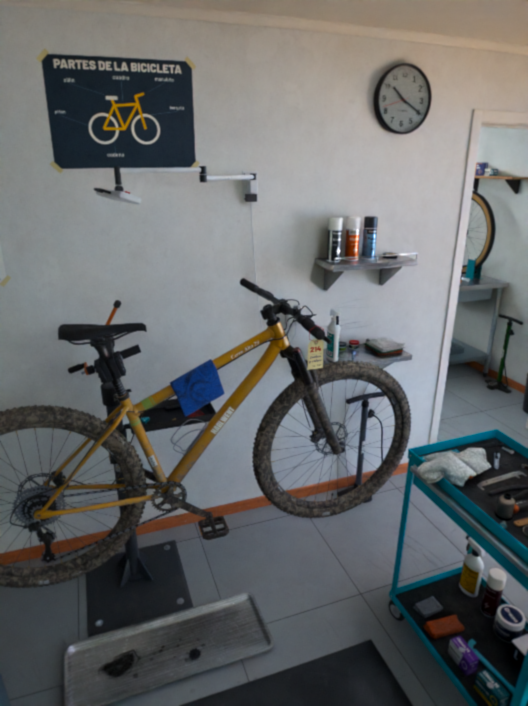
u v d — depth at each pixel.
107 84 1.828
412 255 2.552
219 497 2.655
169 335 2.249
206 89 1.952
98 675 1.822
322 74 2.085
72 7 1.703
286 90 2.057
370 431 2.864
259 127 2.072
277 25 1.951
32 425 1.556
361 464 2.797
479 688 1.623
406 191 2.413
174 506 1.800
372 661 1.875
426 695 1.750
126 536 1.803
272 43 1.976
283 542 2.498
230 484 2.650
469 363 4.709
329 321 2.515
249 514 2.702
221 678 1.818
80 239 1.982
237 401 1.773
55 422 1.568
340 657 1.892
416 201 2.451
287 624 2.041
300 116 2.114
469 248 4.540
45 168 1.854
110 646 1.938
